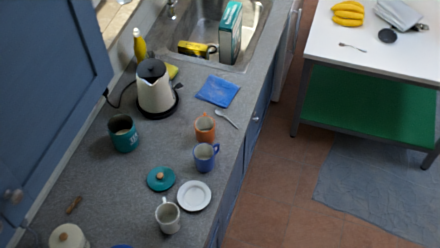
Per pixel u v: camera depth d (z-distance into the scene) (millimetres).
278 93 2922
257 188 2665
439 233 2482
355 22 2320
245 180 2698
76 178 1692
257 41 2111
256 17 2349
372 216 2547
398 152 2799
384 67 2182
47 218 1597
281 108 3020
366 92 2793
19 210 983
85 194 1651
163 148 1766
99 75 1177
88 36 1076
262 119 2695
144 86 1723
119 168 1715
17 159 943
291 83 3151
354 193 2635
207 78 1962
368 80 2852
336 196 2624
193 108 1883
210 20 2460
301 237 2481
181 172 1700
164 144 1777
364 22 2376
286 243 2462
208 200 1611
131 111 1878
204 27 2427
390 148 2817
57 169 1700
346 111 2707
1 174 892
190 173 1697
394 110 2706
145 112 1848
